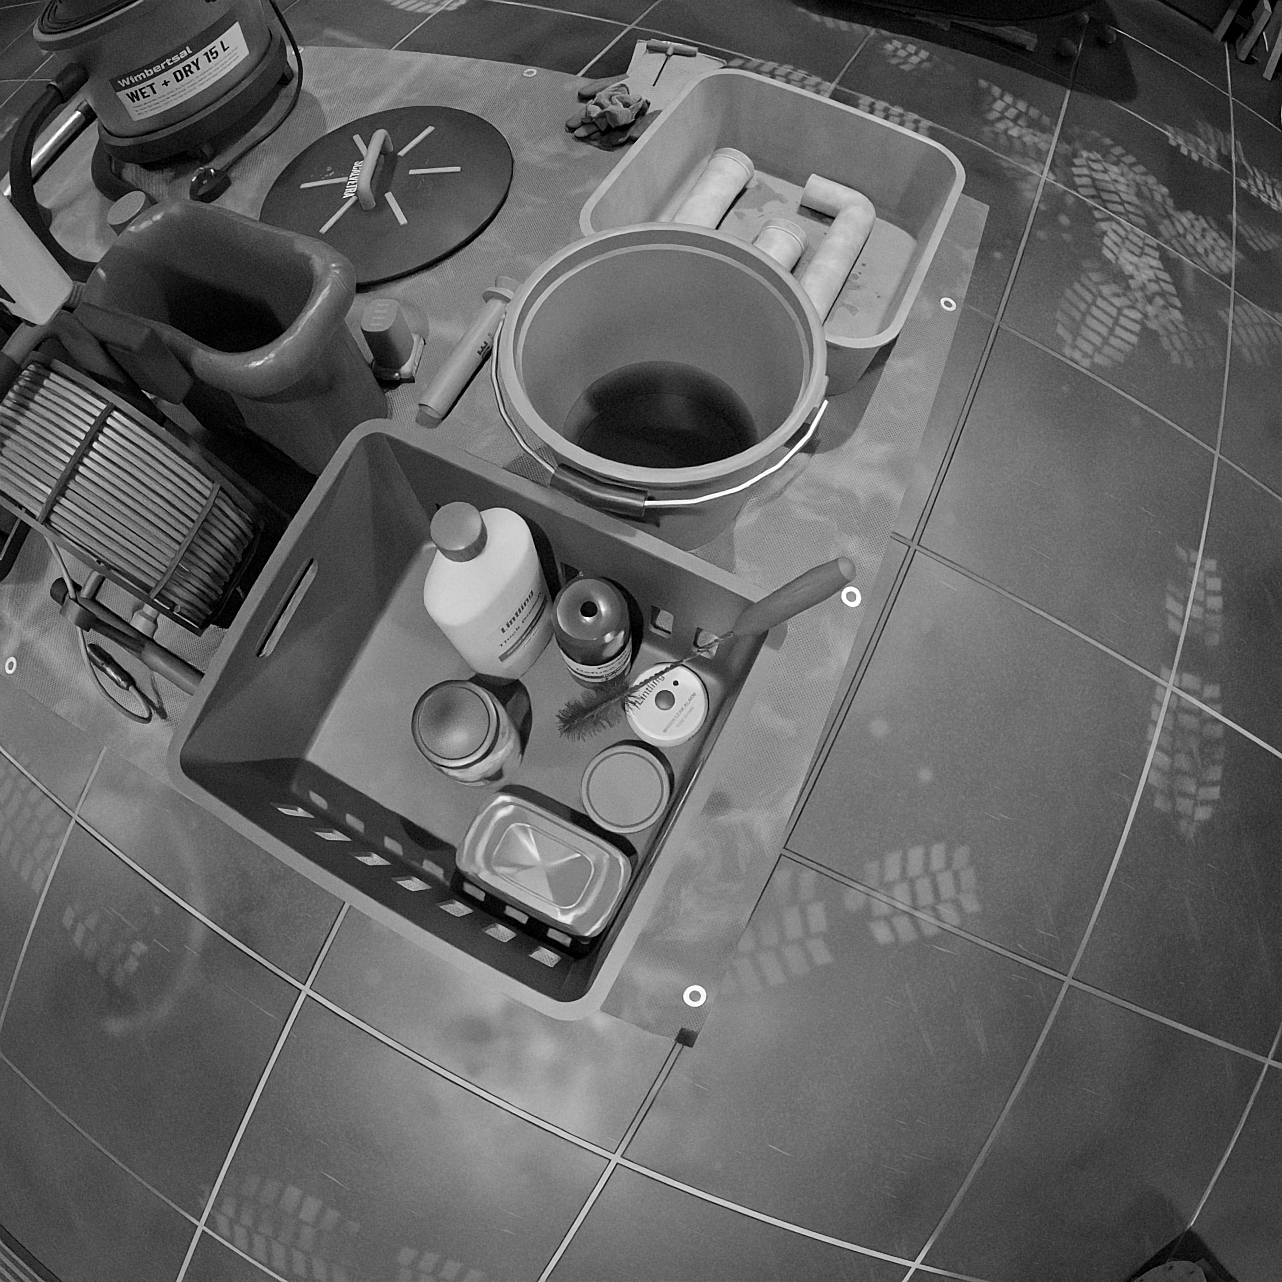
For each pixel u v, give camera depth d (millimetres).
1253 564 788
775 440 561
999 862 714
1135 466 813
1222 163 963
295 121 941
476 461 596
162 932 691
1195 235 911
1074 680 755
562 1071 670
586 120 896
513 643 660
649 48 942
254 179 912
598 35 979
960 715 746
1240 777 730
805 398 570
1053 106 966
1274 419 838
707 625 651
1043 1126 650
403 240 845
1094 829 720
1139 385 839
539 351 641
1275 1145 626
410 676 749
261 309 725
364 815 718
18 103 1026
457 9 1006
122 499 502
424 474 641
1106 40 1020
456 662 752
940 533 789
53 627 762
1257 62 1079
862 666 759
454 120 900
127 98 763
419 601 765
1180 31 1077
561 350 677
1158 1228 612
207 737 571
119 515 502
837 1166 647
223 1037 668
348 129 904
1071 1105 654
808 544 784
